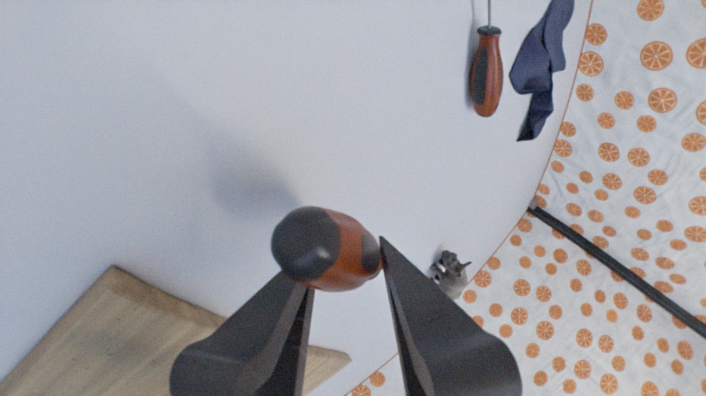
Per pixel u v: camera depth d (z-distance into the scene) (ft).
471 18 0.480
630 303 1.698
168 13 0.201
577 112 1.623
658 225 1.367
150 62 0.217
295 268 0.186
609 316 1.737
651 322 1.492
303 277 0.190
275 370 0.259
